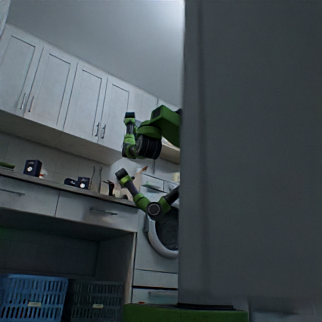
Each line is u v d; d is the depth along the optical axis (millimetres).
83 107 2384
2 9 1915
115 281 2023
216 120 138
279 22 122
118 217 1940
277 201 99
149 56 2859
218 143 132
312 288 82
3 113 2009
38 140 2355
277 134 106
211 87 149
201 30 179
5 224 1981
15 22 2574
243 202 111
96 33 2637
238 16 147
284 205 96
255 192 107
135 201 1744
